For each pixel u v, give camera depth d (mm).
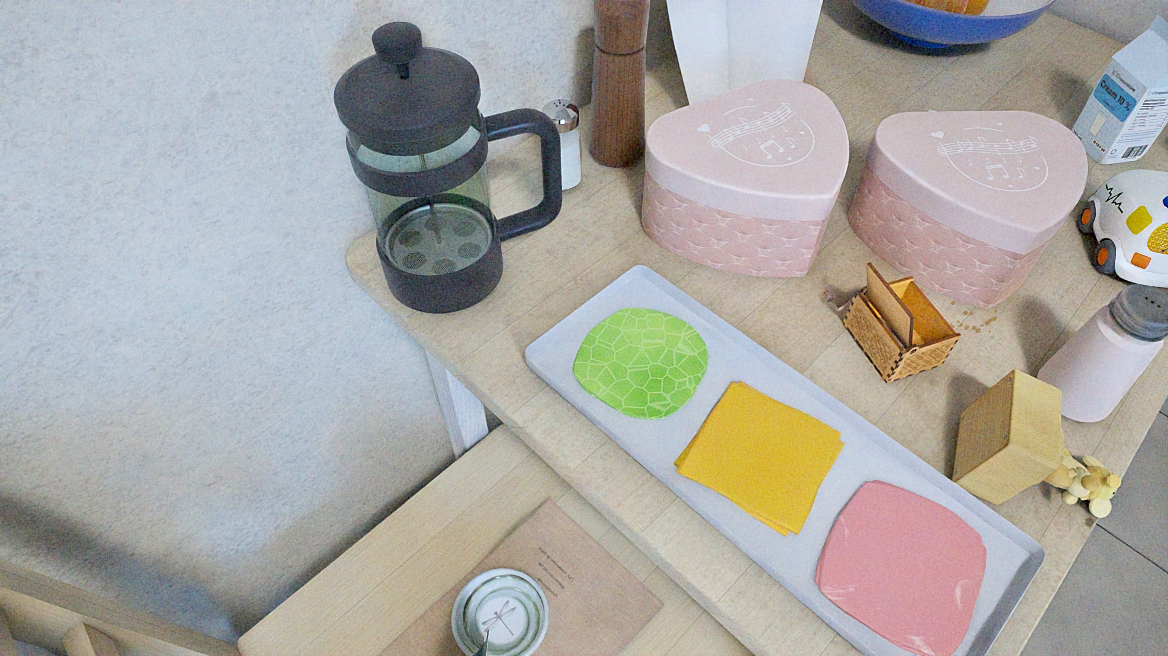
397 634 733
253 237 596
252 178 564
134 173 494
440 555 785
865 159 732
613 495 504
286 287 651
